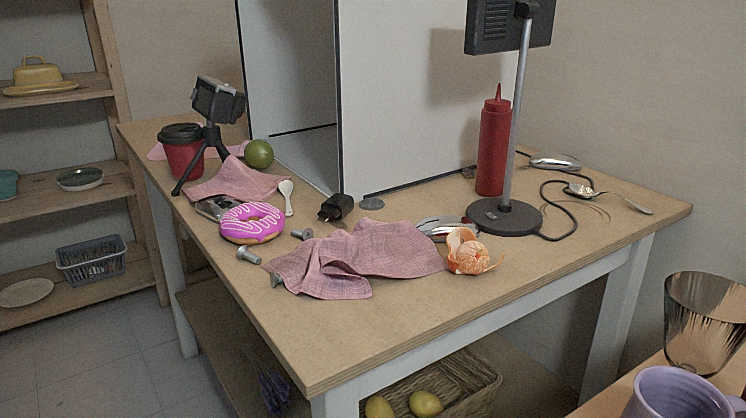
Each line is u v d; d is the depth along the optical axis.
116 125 1.384
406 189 0.997
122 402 1.538
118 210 2.095
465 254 0.707
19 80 1.634
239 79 2.180
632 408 0.478
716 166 0.895
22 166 1.849
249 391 1.226
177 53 2.004
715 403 0.469
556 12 1.083
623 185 1.014
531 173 1.071
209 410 1.511
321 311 0.650
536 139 1.210
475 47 0.728
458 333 0.747
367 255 0.764
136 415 1.494
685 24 0.881
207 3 2.000
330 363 0.567
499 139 0.911
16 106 1.467
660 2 0.906
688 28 0.878
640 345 1.110
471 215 0.867
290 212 0.894
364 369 0.579
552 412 1.169
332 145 1.219
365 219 0.807
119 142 1.960
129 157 1.690
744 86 0.830
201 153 0.967
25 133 1.818
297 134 1.296
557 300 1.277
